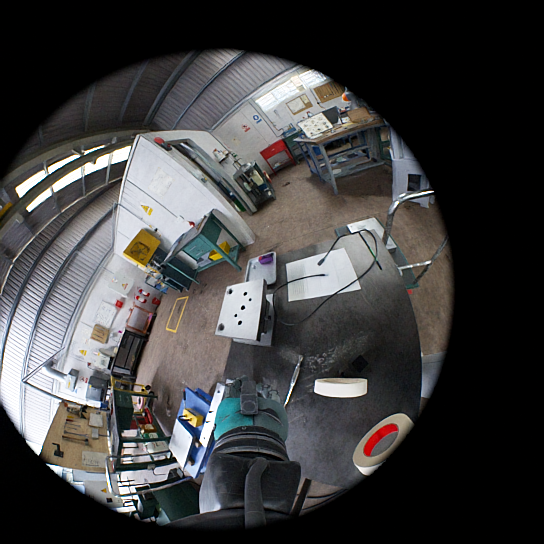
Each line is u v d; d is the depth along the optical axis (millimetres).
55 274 2087
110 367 2515
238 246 1917
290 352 301
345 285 255
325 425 130
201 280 2630
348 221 830
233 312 375
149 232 2303
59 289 2160
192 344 1821
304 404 197
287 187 1982
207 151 1557
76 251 2500
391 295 137
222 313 408
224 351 1350
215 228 1675
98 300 2965
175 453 571
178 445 618
